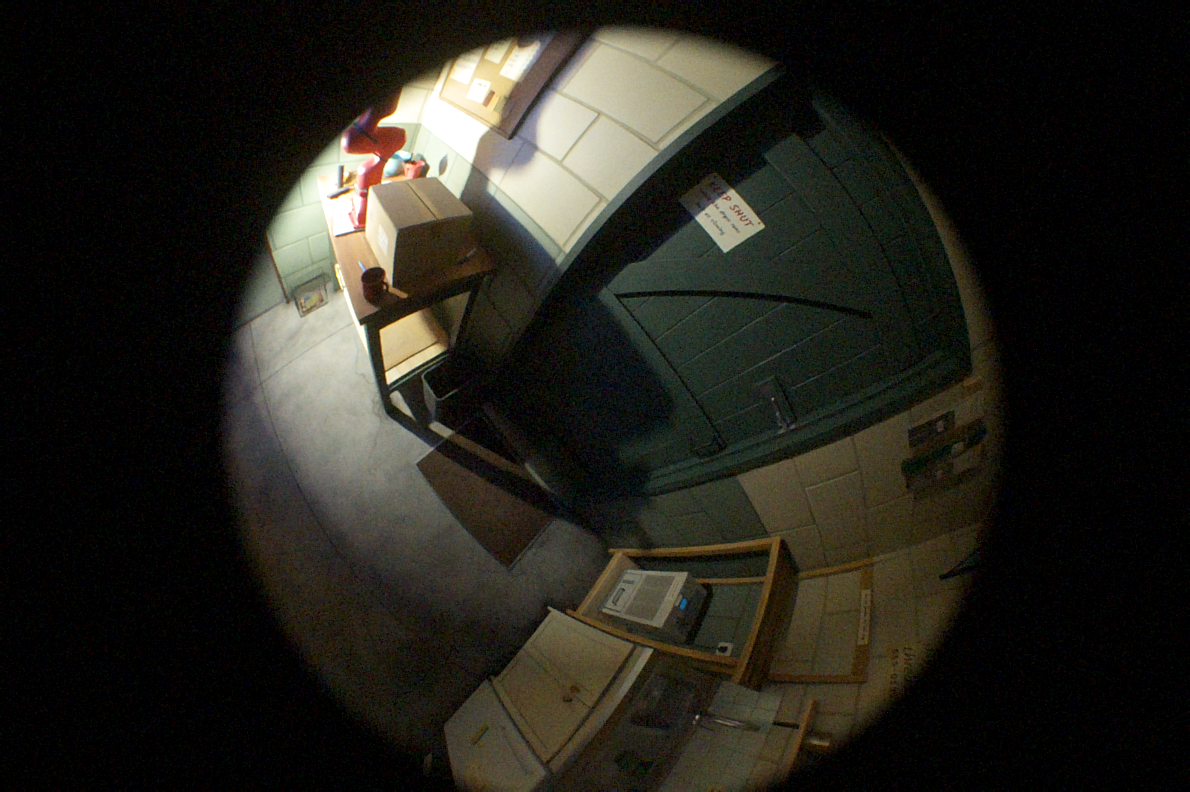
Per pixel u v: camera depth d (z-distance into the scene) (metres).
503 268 0.874
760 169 0.371
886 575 0.539
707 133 0.324
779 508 0.842
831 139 0.198
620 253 0.733
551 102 0.358
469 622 0.990
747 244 0.534
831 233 0.367
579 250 0.685
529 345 1.170
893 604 0.417
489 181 0.641
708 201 0.507
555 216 0.653
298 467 0.627
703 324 0.743
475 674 0.839
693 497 1.052
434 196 0.493
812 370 0.623
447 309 1.223
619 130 0.392
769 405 0.744
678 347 0.831
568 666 0.776
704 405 0.901
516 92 0.329
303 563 0.488
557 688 0.664
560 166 0.529
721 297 0.666
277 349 0.577
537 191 0.613
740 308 0.654
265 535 0.360
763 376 0.727
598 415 1.205
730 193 0.462
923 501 0.434
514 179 0.606
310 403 0.749
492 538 1.281
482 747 0.379
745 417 0.837
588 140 0.440
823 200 0.324
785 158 0.303
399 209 0.401
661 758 0.416
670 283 0.703
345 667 0.384
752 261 0.543
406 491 1.063
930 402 0.337
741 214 0.487
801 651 0.598
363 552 0.775
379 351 0.698
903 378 0.403
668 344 0.844
